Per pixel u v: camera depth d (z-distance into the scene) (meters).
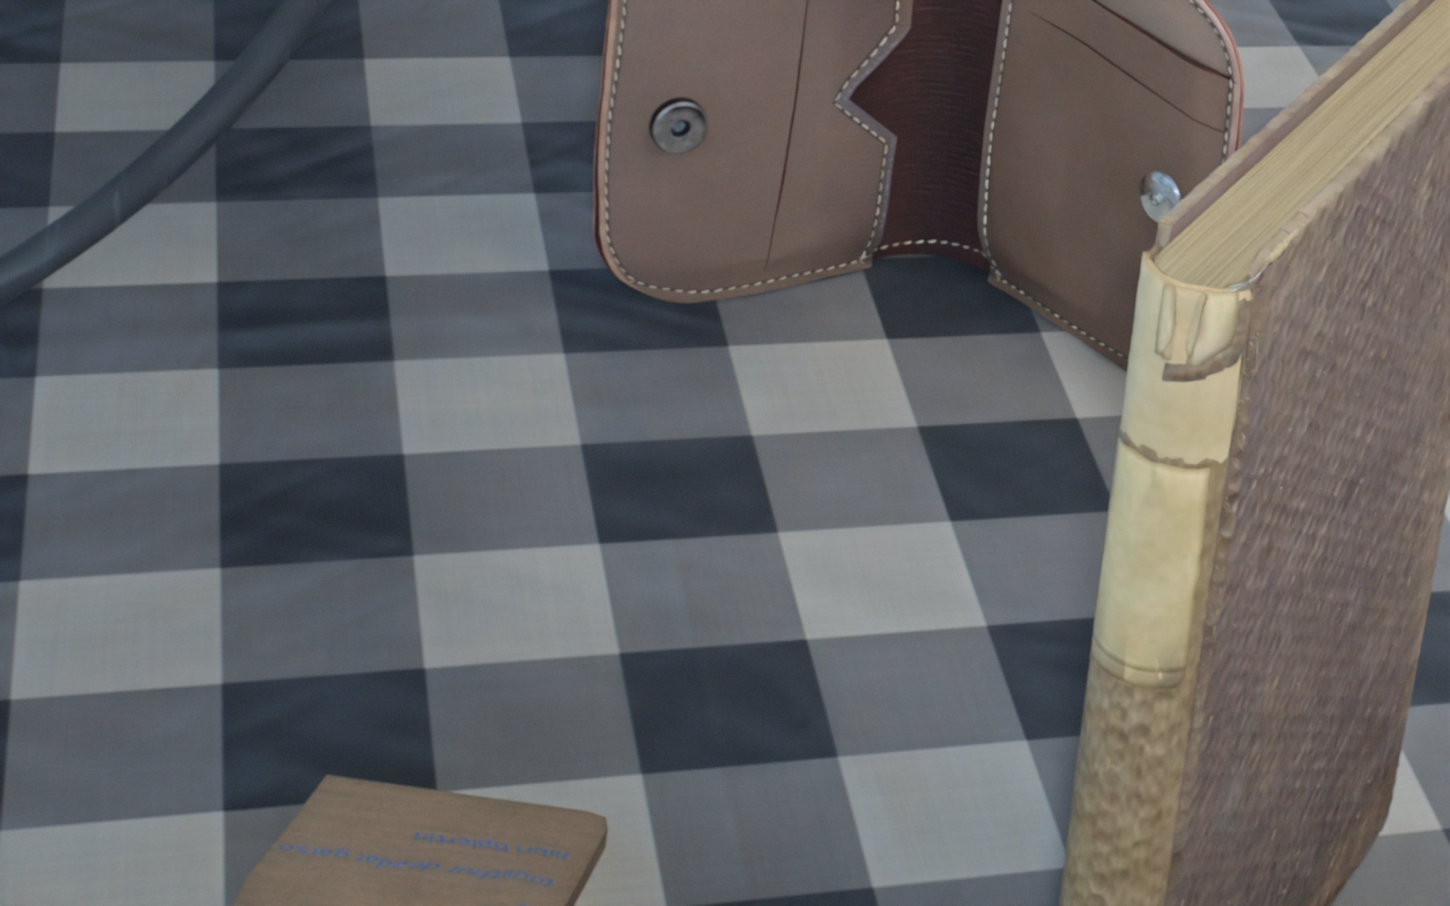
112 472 0.695
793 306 0.797
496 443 0.725
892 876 0.614
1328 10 1.001
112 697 0.629
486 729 0.636
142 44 0.872
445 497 0.704
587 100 0.879
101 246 0.777
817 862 0.615
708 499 0.718
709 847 0.614
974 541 0.717
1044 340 0.799
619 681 0.656
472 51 0.895
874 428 0.753
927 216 0.823
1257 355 0.473
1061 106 0.778
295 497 0.696
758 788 0.632
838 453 0.741
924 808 0.633
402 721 0.635
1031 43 0.778
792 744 0.645
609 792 0.625
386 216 0.808
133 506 0.685
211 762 0.616
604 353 0.765
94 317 0.748
